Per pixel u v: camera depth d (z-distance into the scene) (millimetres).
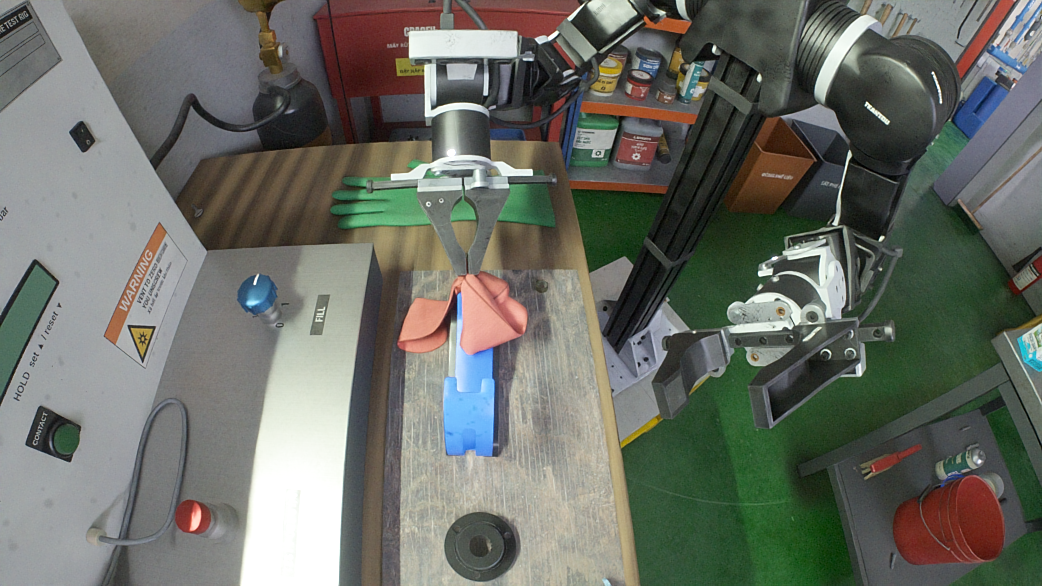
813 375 209
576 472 383
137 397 288
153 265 317
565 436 403
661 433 1286
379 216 537
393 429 393
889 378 1451
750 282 1681
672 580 1024
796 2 278
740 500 1164
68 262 214
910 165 293
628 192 1927
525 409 416
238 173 592
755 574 1027
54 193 196
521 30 1064
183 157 565
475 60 317
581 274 520
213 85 620
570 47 515
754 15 320
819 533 1092
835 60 279
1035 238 1805
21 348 170
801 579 1009
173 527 253
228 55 650
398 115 1816
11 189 160
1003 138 1823
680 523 1122
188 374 329
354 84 1154
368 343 409
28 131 167
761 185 1768
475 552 335
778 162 1639
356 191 560
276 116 607
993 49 2974
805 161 1632
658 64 1507
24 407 170
